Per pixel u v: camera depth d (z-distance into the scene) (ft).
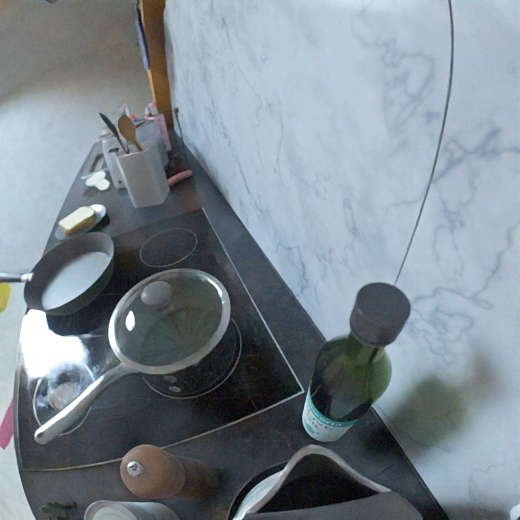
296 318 1.478
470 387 0.513
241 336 1.400
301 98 0.807
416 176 0.522
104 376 0.956
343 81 0.599
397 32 0.377
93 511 0.506
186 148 3.911
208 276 1.293
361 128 0.622
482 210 0.394
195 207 2.471
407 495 0.735
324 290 1.182
